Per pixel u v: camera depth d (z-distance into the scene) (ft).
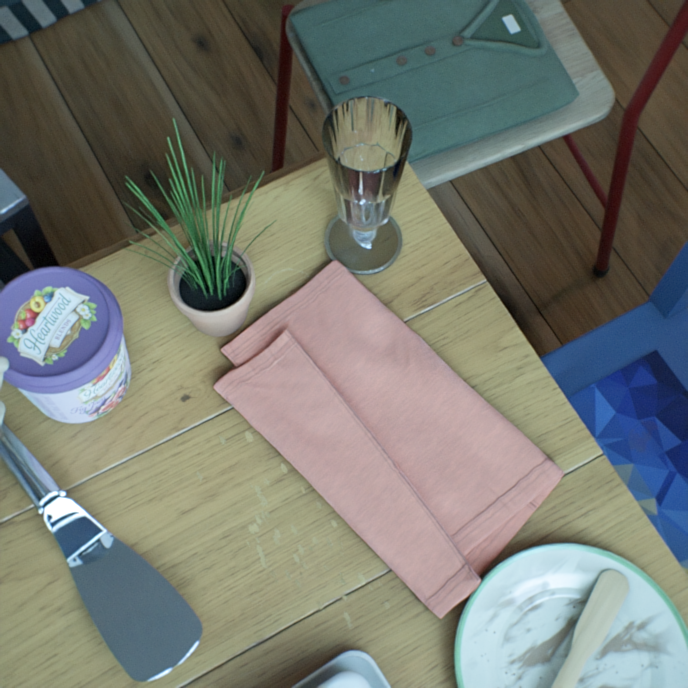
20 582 3.113
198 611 3.082
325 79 4.878
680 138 6.700
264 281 3.508
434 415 3.281
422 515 3.108
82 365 2.974
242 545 3.159
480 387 3.365
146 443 3.283
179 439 3.289
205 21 7.036
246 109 6.767
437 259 3.546
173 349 3.409
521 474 3.199
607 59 6.938
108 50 6.936
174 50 6.942
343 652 3.040
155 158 6.617
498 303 3.483
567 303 6.242
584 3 7.115
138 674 2.919
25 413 3.319
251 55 6.933
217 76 6.865
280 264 3.534
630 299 6.255
